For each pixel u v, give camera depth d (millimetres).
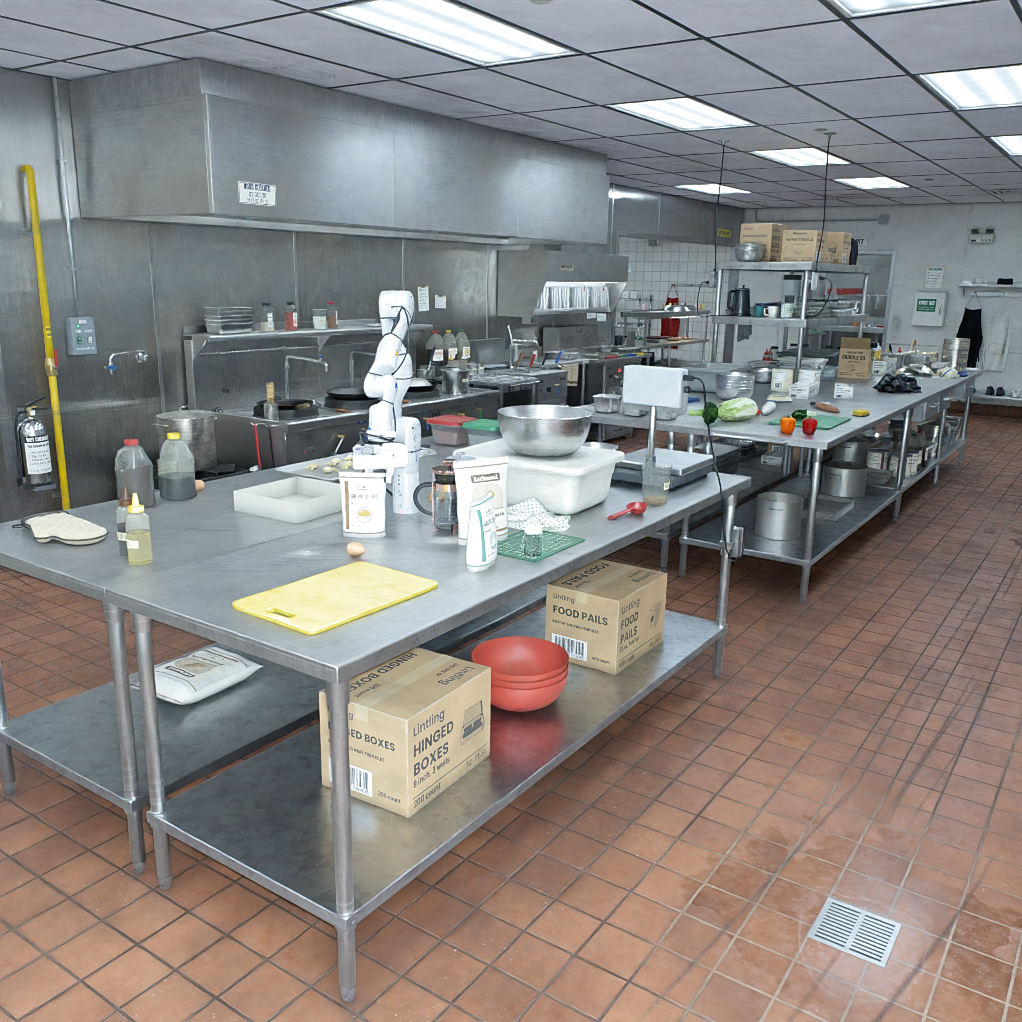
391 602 2300
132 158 5085
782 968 2372
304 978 2309
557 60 4569
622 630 3493
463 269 8518
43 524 2824
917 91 5152
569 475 3122
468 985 2296
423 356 8245
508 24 3924
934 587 5370
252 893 2620
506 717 3154
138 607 2319
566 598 3562
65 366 5534
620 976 2335
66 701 3211
